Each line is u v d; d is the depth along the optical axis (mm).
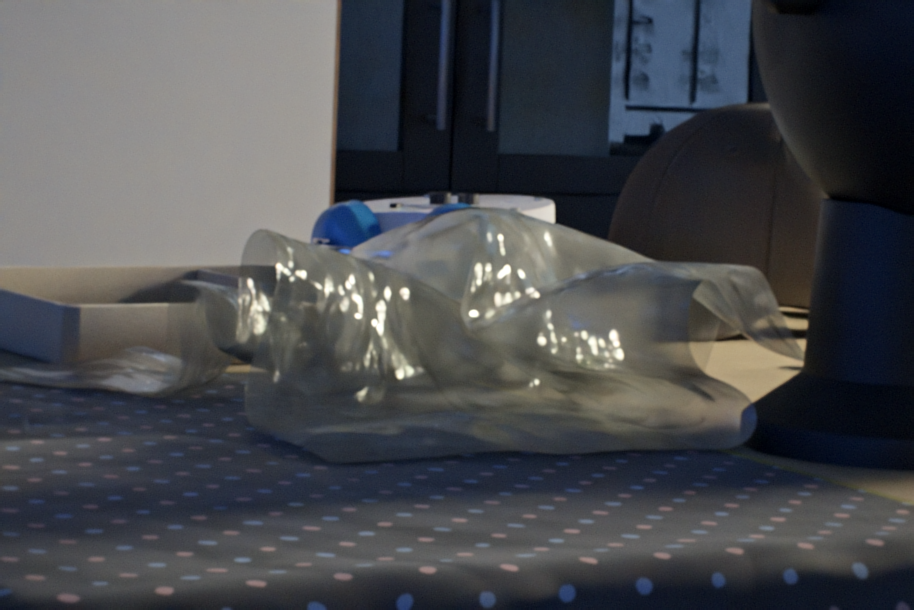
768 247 1428
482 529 800
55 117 1538
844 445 969
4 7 1518
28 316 1192
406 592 707
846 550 785
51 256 1546
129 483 857
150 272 1392
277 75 1593
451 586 715
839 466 970
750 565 764
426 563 728
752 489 901
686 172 1460
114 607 667
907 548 795
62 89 1538
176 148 1571
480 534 792
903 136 952
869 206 988
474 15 2943
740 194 1436
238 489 855
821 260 1008
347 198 2889
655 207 1469
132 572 709
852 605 774
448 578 717
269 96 1593
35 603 662
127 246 1565
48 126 1537
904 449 965
